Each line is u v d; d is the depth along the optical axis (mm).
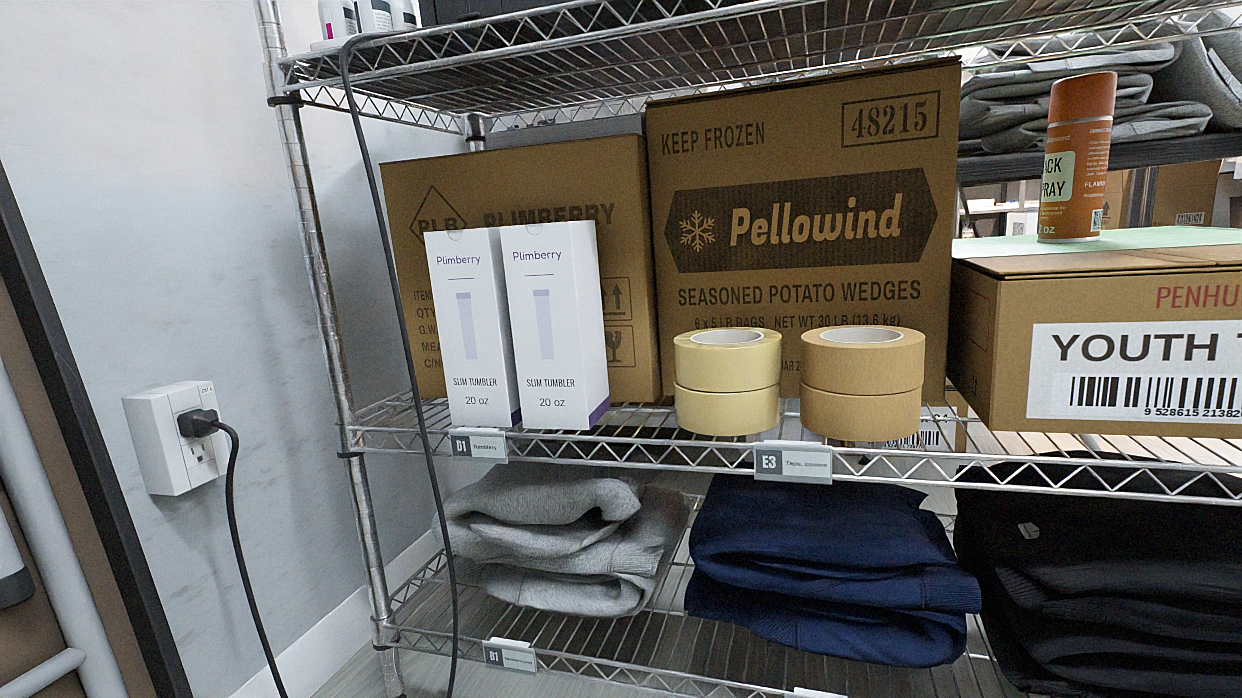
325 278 744
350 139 1004
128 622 591
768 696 851
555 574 849
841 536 748
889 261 675
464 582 897
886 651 685
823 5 635
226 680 798
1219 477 738
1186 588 585
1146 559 652
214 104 782
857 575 716
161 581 720
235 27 812
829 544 731
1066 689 622
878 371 575
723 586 824
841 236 684
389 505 1092
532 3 678
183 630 745
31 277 523
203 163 768
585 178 728
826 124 662
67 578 529
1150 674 604
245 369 821
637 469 945
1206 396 539
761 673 893
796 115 670
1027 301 563
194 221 756
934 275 664
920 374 595
